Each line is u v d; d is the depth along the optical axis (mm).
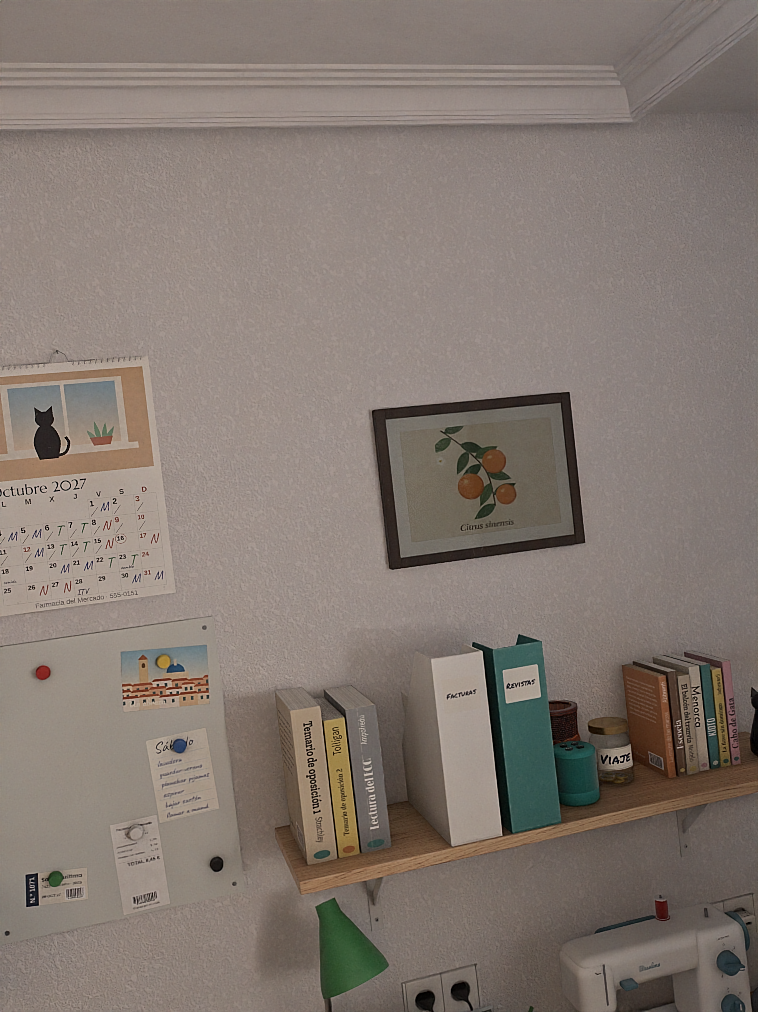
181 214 1692
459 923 1823
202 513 1700
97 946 1651
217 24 1452
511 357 1855
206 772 1689
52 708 1622
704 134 1968
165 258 1684
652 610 1933
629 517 1920
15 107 1559
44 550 1624
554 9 1525
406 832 1635
